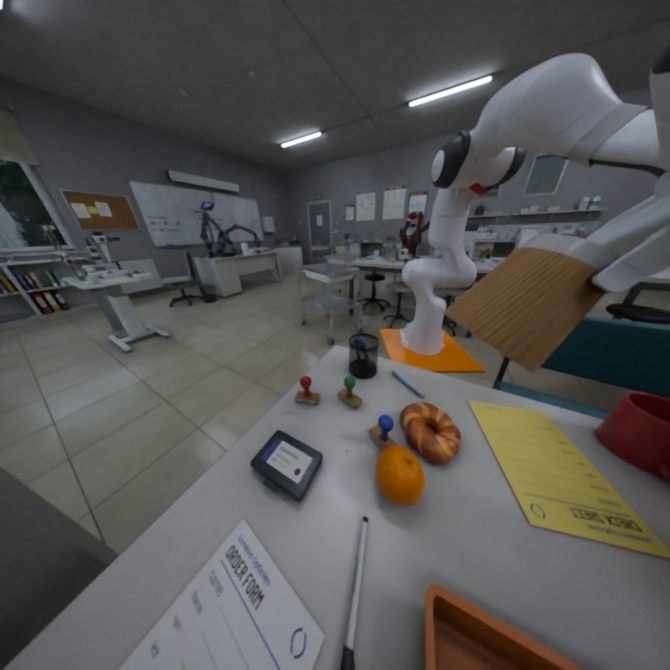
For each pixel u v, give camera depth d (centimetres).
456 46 227.7
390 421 32.3
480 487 29.2
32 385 161.6
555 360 71.9
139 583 22.0
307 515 26.9
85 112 306.6
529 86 31.6
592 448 33.9
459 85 289.6
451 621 18.7
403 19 196.9
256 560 23.1
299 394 45.0
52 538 39.5
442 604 18.4
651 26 211.6
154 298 387.4
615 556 22.8
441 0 181.6
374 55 236.1
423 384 49.1
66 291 320.5
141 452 108.3
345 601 20.5
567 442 34.7
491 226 460.1
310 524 26.0
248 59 236.2
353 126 392.4
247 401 139.5
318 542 24.5
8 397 149.8
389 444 33.9
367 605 20.3
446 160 47.8
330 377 52.5
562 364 71.1
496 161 46.7
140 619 19.9
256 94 295.1
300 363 178.8
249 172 557.1
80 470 100.7
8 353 209.7
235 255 376.9
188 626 19.3
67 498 89.9
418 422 35.6
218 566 22.8
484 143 43.1
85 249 331.1
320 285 446.1
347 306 207.4
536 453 33.2
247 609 20.1
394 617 19.6
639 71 273.6
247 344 212.8
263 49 224.1
